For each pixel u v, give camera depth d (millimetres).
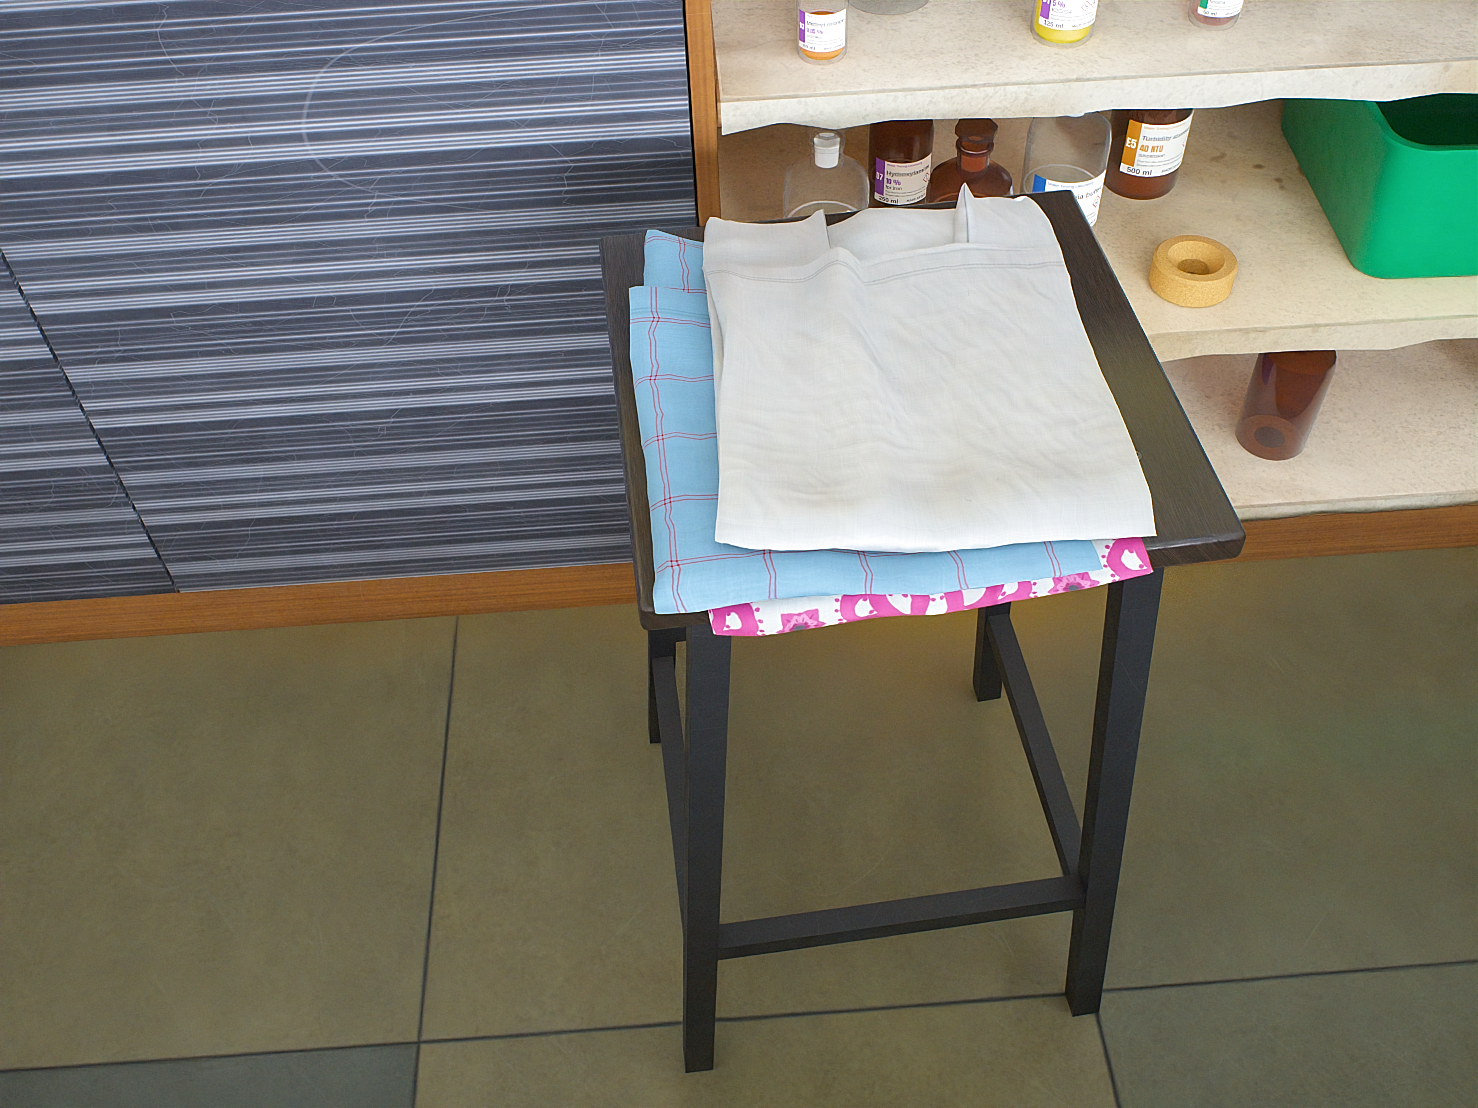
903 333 856
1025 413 796
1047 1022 1218
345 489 1377
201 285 1182
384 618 1535
